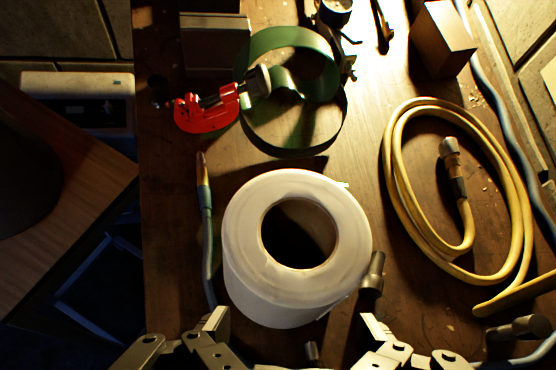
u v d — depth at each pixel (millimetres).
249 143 437
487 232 439
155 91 415
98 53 926
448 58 476
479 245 432
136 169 561
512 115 529
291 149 419
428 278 409
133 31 470
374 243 415
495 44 551
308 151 429
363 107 479
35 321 535
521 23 501
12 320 487
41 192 498
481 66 531
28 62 930
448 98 503
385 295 396
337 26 471
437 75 502
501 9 531
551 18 458
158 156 416
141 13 482
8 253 495
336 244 288
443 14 487
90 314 1229
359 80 493
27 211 491
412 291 401
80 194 536
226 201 408
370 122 472
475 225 440
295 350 364
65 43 892
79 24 853
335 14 456
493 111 505
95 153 561
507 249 435
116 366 108
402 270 408
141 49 463
